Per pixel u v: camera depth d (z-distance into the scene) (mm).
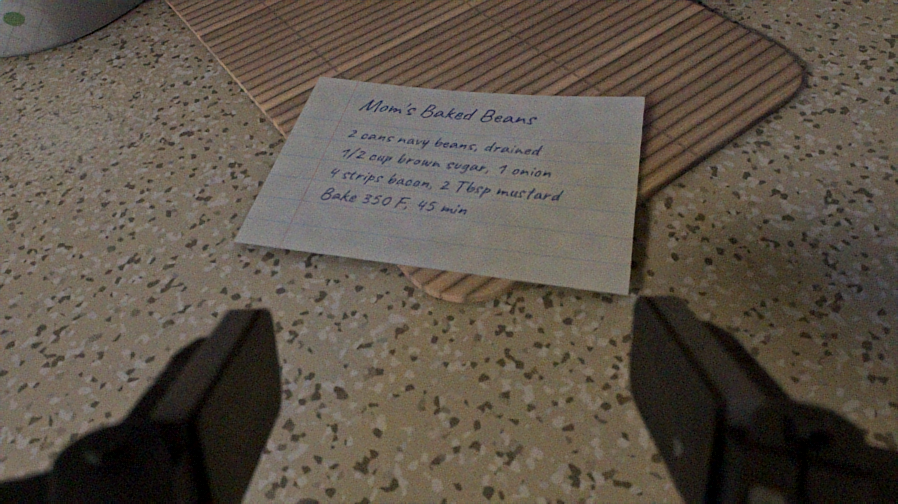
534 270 229
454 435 199
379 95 297
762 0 324
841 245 229
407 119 286
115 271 254
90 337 235
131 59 345
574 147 264
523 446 195
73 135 309
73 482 71
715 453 86
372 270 242
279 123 293
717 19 310
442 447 197
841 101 274
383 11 343
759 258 229
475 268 232
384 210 254
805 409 77
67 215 276
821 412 76
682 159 256
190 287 245
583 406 201
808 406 77
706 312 218
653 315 108
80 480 71
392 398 209
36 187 289
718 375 89
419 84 301
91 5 357
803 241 232
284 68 319
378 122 286
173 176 285
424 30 328
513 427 199
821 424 74
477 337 220
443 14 335
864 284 219
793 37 304
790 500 59
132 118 314
